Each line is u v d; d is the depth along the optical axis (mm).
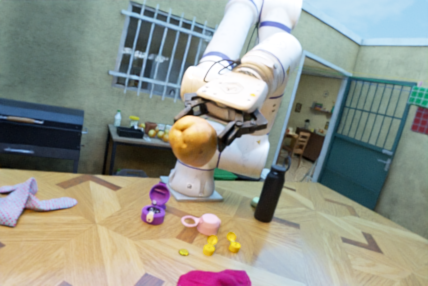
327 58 3439
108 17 2099
